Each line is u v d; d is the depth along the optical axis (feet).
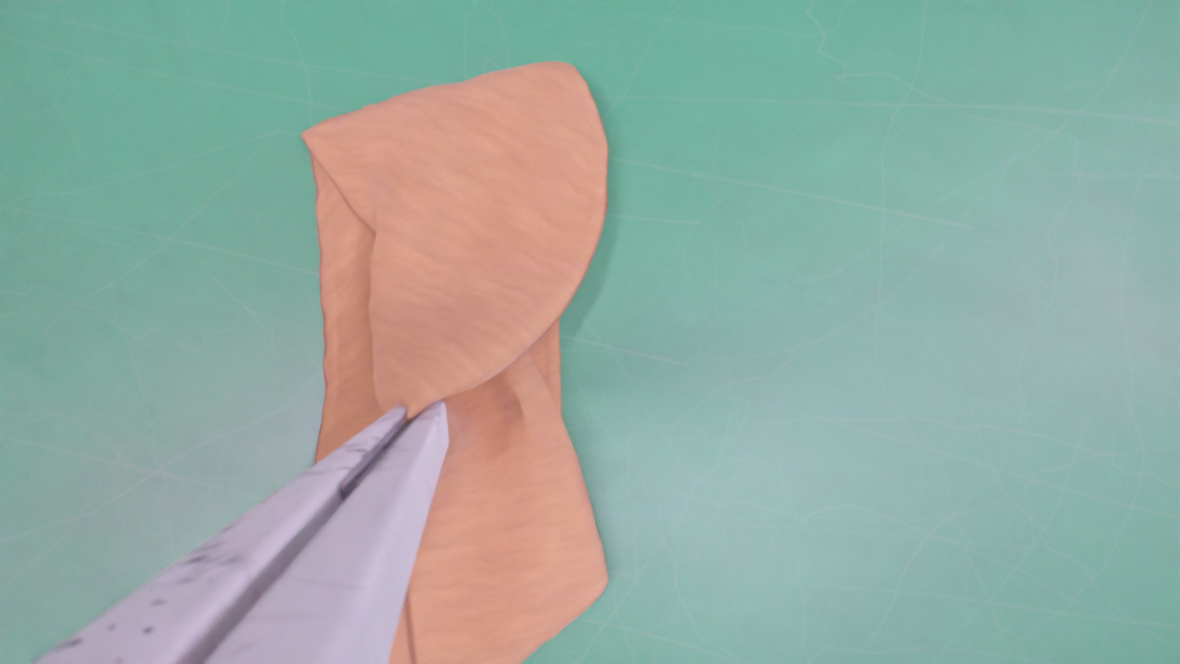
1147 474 0.613
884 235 0.616
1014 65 0.602
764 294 0.624
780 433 0.630
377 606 0.294
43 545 0.678
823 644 0.638
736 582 0.640
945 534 0.626
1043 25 0.599
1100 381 0.611
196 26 0.642
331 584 0.283
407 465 0.405
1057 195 0.605
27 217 0.661
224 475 0.664
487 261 0.595
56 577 0.679
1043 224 0.607
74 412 0.669
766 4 0.611
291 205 0.646
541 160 0.601
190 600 0.274
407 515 0.368
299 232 0.647
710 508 0.638
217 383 0.659
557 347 0.633
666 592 0.644
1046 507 0.620
